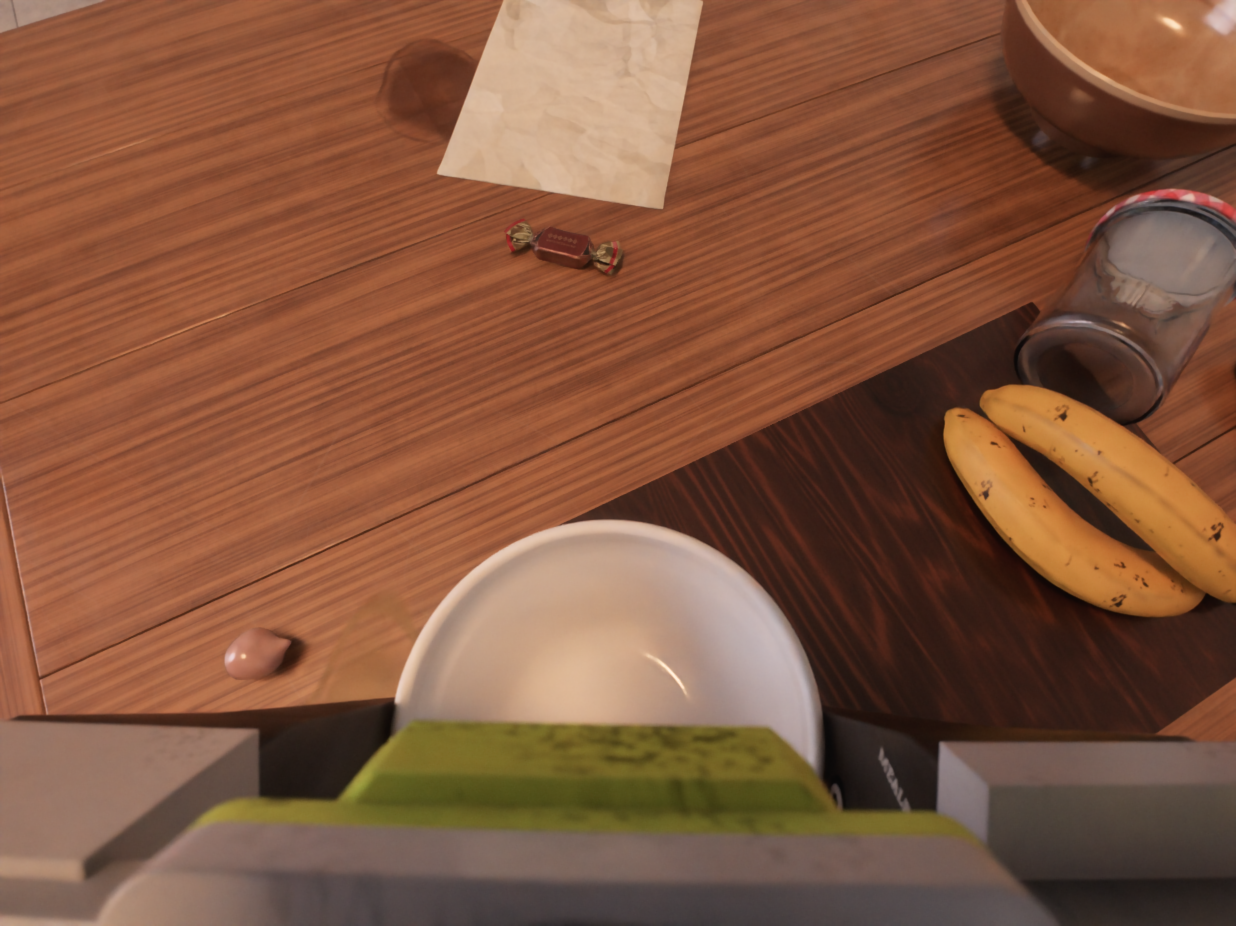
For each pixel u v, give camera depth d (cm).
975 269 44.1
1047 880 6.9
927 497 38.0
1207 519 29.6
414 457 38.2
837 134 48.3
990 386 40.7
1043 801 6.9
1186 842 6.9
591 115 48.2
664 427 39.3
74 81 48.7
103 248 43.1
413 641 34.5
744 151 47.4
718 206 45.5
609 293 42.7
